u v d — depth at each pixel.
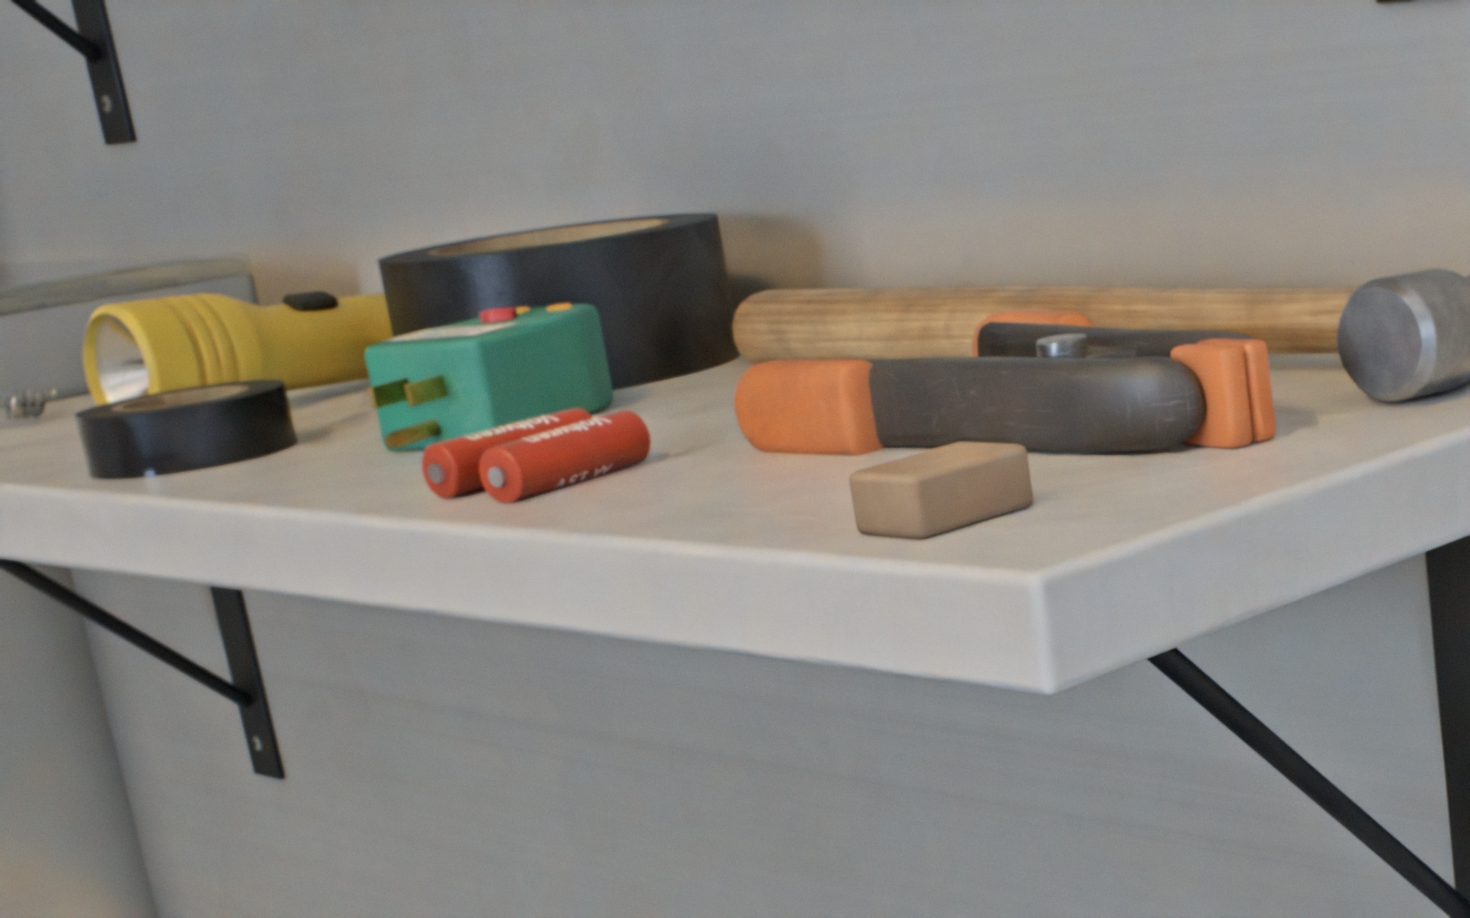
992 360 0.628
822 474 0.630
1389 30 0.722
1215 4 0.760
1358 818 0.729
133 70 1.203
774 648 0.551
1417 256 0.739
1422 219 0.733
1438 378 0.620
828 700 0.989
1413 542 0.575
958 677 0.513
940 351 0.778
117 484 0.763
